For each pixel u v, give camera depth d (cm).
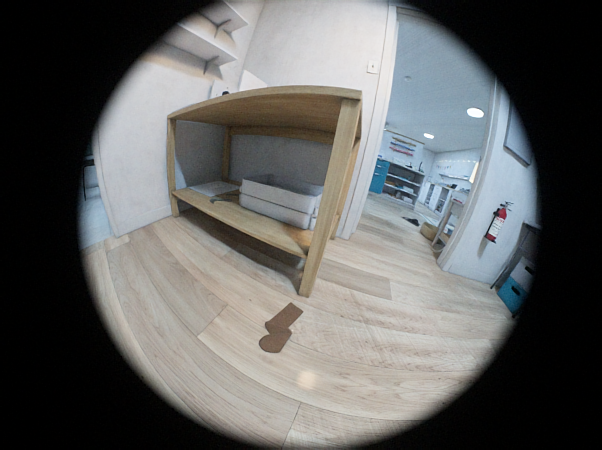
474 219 70.3
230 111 57.3
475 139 201.4
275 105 47.2
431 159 516.8
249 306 49.0
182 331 29.6
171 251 58.7
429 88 147.4
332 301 59.6
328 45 65.9
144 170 57.6
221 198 84.0
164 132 61.7
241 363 28.6
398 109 283.6
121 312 20.9
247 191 73.4
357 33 55.2
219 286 52.7
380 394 22.9
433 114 221.8
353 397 23.0
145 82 33.2
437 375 24.0
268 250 84.0
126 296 26.7
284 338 39.2
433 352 33.4
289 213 69.3
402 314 54.2
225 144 114.9
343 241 110.9
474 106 115.6
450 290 69.1
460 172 313.4
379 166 297.3
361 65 66.7
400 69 137.6
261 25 67.3
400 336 43.2
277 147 108.7
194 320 35.2
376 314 54.5
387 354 36.4
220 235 84.9
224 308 44.5
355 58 65.5
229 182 120.1
